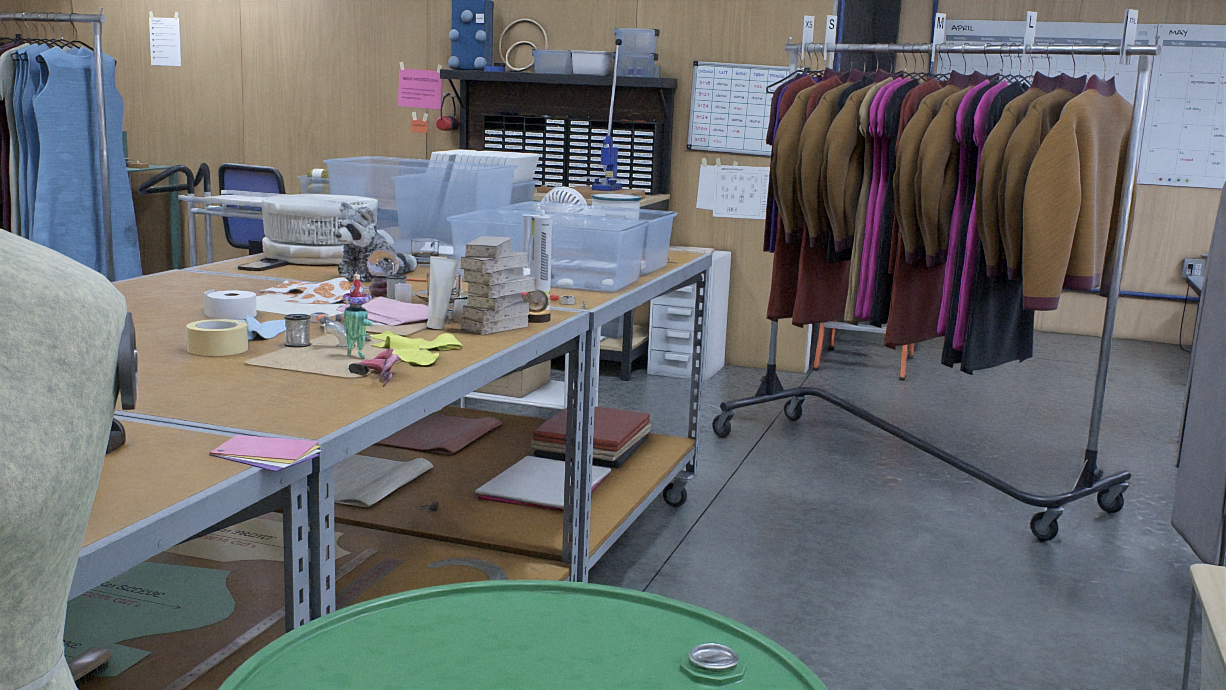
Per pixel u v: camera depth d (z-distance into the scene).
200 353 2.313
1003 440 5.209
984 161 3.931
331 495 1.852
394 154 6.810
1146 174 7.336
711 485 4.461
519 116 6.341
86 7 7.284
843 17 5.962
